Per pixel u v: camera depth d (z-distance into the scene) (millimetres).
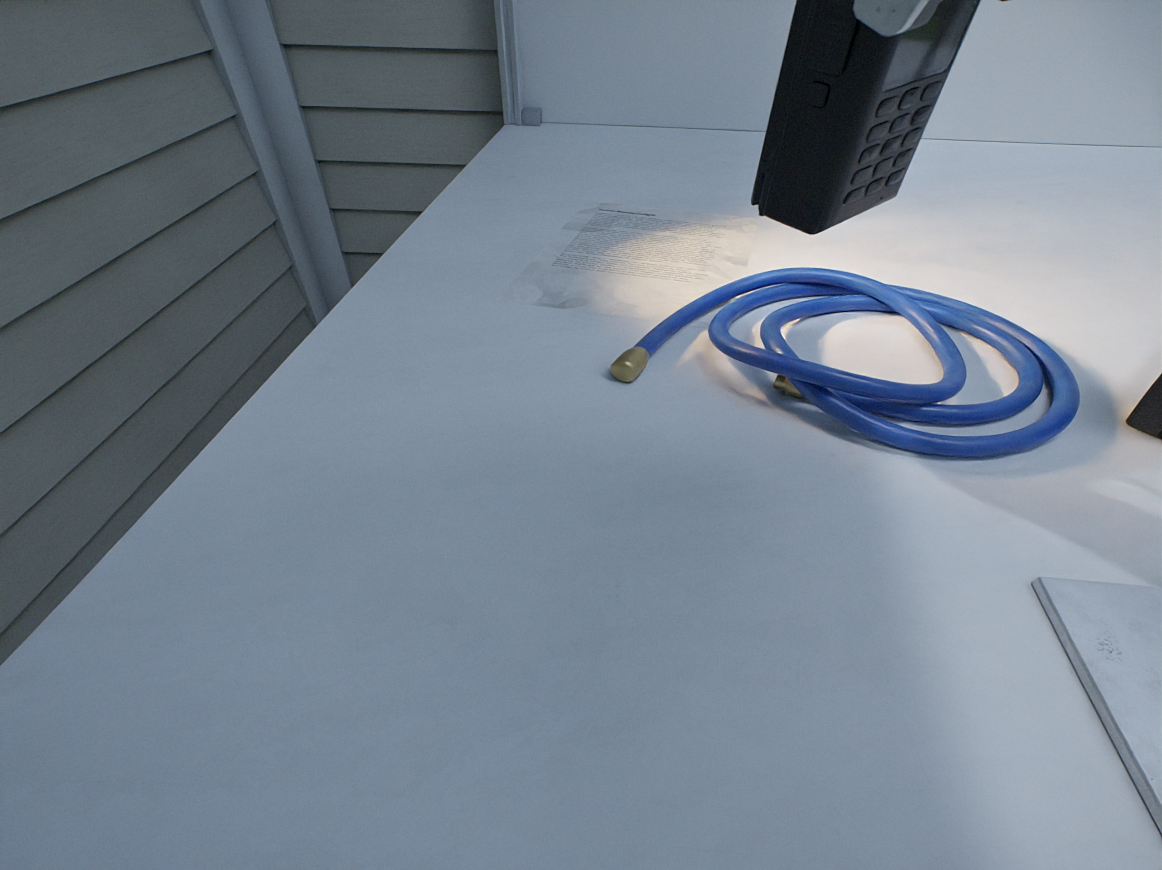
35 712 288
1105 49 963
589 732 284
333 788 264
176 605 333
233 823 254
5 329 752
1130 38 951
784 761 275
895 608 337
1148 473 423
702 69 1037
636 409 471
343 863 243
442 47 1091
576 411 468
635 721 288
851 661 313
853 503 398
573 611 334
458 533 375
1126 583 352
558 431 450
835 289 608
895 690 301
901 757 277
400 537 372
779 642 321
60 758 272
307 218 1337
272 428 448
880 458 432
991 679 306
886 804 262
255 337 1237
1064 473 422
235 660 309
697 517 387
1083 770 274
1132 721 283
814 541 373
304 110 1194
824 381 436
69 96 813
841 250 704
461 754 275
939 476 418
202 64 1043
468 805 260
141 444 967
